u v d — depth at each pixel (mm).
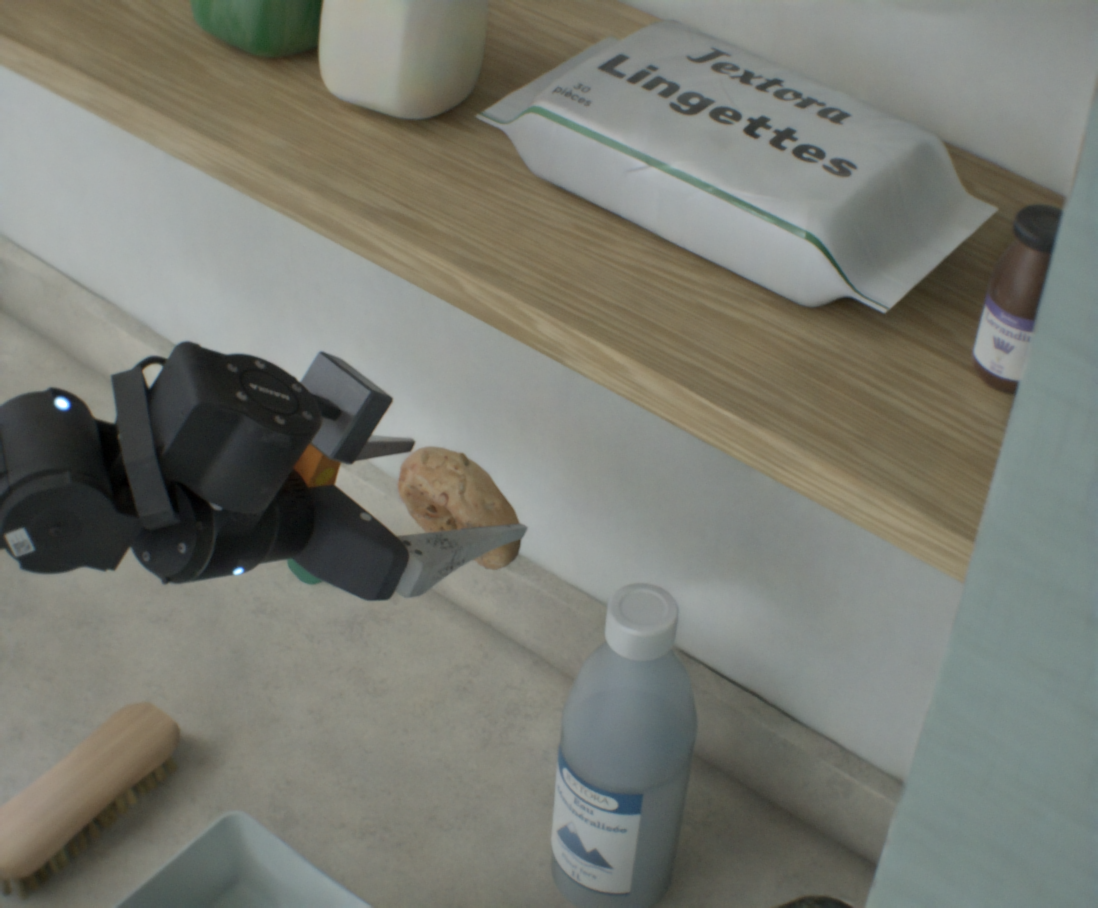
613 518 1205
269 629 1319
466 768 1235
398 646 1313
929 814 257
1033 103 836
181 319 1422
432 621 1332
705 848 1195
